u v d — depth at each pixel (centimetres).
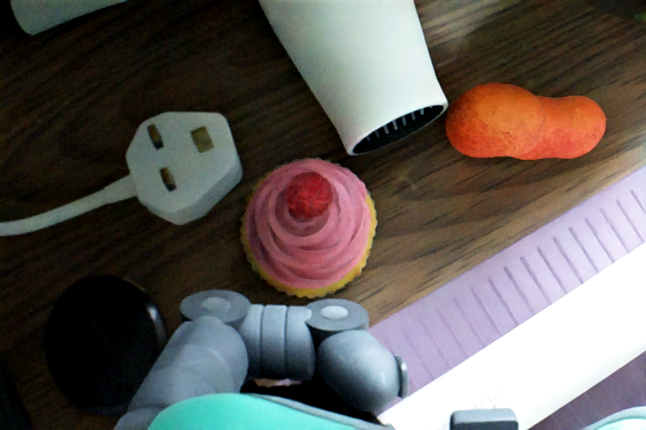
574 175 45.5
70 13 37.9
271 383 38.0
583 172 45.7
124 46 40.3
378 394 21.9
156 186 36.5
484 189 43.9
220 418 15.9
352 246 36.8
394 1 38.9
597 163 46.1
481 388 34.7
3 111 37.2
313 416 16.5
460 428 17.1
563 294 43.1
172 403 17.8
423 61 39.6
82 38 39.7
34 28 37.4
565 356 35.4
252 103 41.6
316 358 22.9
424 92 38.9
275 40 42.9
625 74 48.1
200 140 36.3
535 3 47.8
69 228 36.9
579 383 35.5
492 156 42.9
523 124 41.1
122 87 39.7
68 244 36.7
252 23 42.8
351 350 22.2
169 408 16.7
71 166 37.8
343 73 37.7
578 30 48.1
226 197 39.9
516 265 42.9
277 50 42.8
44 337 35.0
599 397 42.1
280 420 16.0
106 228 37.5
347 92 37.9
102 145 38.6
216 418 15.9
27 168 36.9
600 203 45.1
